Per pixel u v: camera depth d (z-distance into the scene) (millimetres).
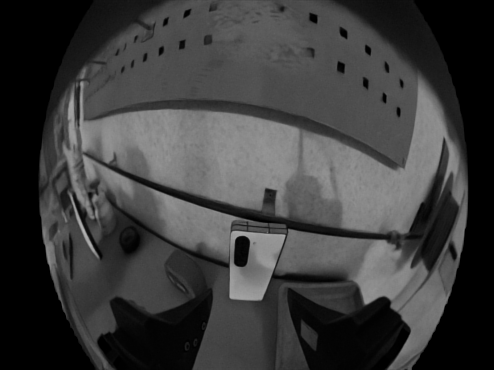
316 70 110
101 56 90
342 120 124
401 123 100
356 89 106
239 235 140
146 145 191
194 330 59
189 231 255
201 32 104
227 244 251
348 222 198
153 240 258
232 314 189
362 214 188
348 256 231
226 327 169
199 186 207
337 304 201
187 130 174
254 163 181
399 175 146
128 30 85
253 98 131
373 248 217
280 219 175
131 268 183
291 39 100
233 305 202
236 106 155
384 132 114
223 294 215
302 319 68
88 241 123
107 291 112
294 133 159
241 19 97
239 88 128
